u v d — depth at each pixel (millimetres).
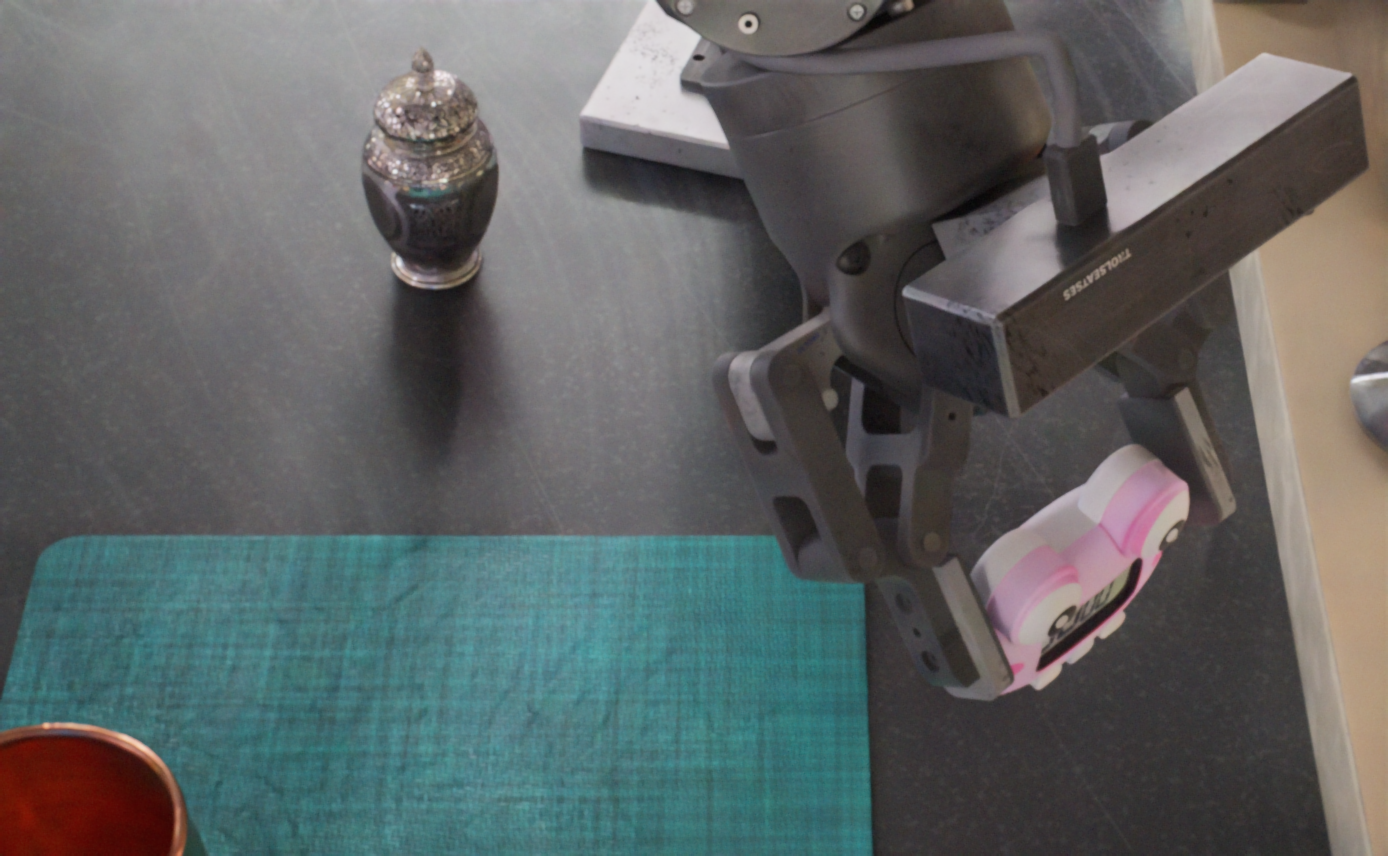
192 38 1290
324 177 1224
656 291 1183
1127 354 768
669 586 1059
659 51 1274
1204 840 990
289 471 1095
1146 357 768
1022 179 725
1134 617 1065
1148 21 1342
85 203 1203
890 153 701
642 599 1053
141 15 1301
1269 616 1069
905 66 654
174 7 1306
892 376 724
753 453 715
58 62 1272
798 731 1012
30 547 1059
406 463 1102
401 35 1301
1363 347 1107
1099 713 1029
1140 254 662
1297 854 988
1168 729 1026
